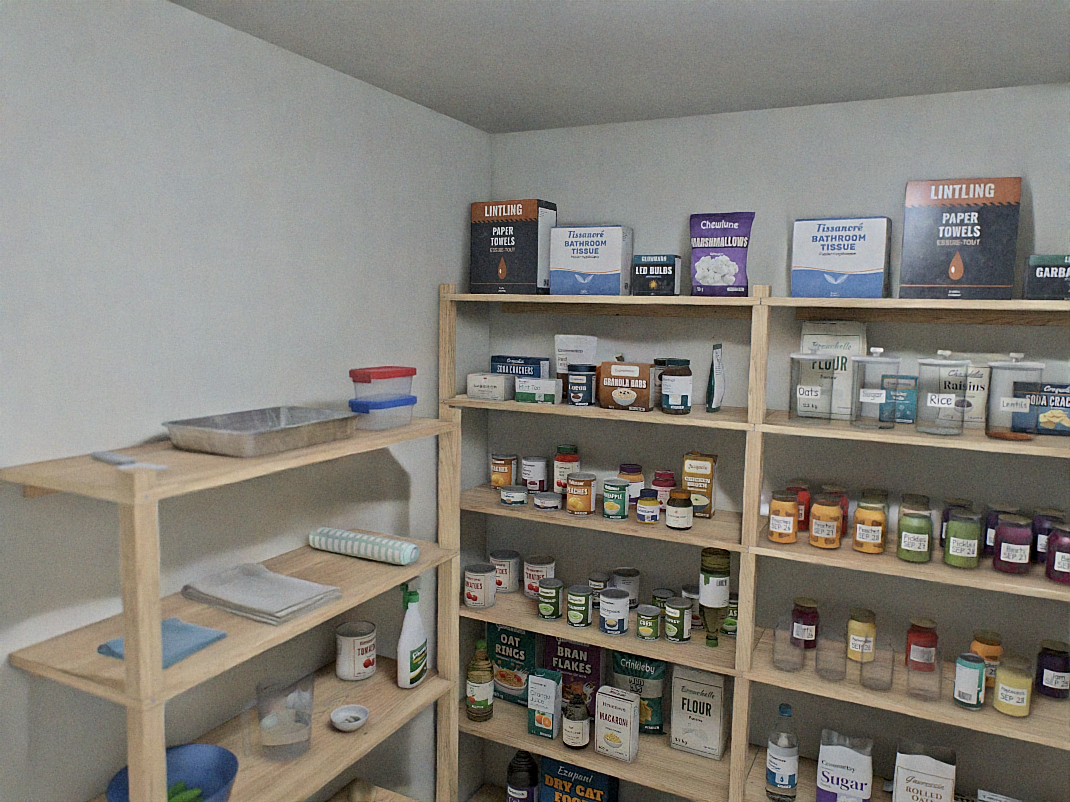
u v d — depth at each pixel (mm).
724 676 2327
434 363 2447
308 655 2023
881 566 1916
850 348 2094
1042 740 1796
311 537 1937
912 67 1858
